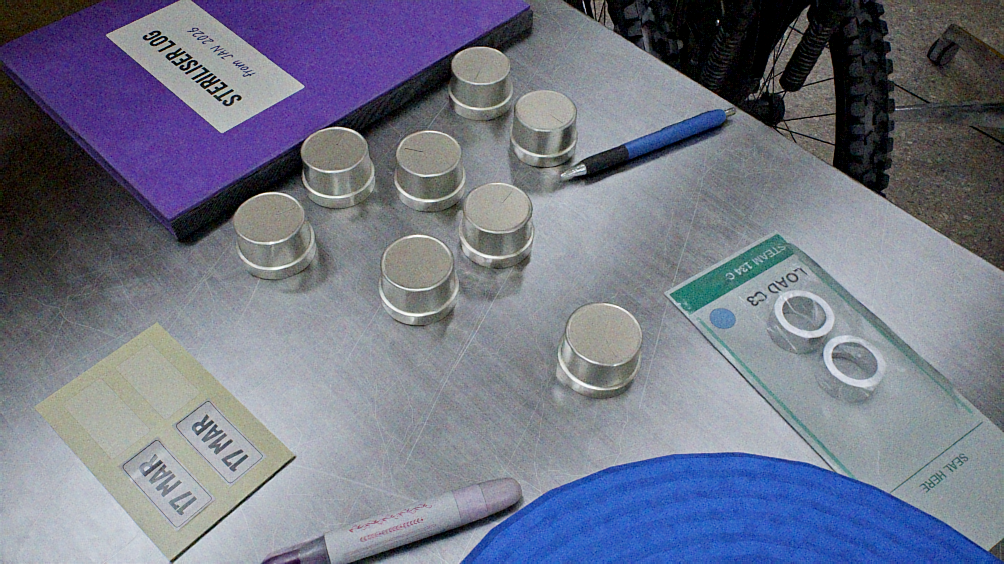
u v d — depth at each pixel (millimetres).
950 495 421
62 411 433
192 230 509
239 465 418
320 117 551
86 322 469
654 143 558
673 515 148
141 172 516
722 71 1053
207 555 393
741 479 152
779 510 149
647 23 1045
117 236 507
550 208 532
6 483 411
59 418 430
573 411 445
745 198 543
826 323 463
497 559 142
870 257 516
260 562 391
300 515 406
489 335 472
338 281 492
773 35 1061
